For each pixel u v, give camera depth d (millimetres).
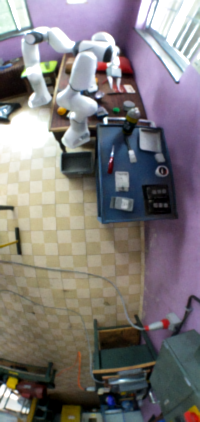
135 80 991
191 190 617
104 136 658
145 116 960
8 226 1351
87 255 1395
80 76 404
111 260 1408
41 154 1407
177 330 530
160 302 911
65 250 1383
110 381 535
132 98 964
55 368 1257
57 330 1321
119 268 1410
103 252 1407
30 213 1375
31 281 1340
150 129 655
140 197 655
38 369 1102
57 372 1250
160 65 532
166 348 384
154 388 325
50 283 1354
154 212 644
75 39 782
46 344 1292
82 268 1386
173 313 682
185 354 316
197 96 396
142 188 648
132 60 886
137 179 658
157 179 665
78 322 1348
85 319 1356
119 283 1402
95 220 1415
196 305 509
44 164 1405
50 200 1395
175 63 468
